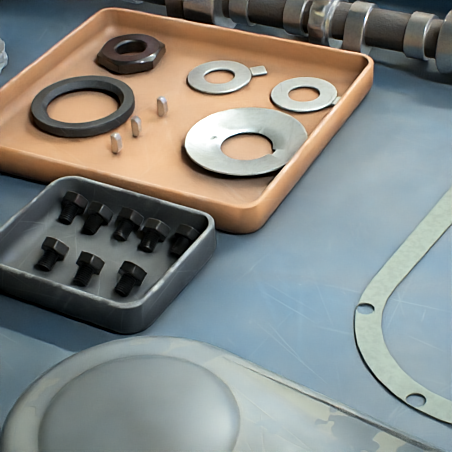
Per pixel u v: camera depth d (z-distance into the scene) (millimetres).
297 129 583
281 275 504
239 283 502
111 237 528
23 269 512
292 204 546
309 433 386
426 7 690
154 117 609
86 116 613
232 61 649
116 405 395
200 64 652
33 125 609
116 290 490
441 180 555
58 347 475
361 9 634
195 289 500
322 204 545
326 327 476
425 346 464
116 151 581
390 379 449
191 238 509
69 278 505
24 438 391
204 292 498
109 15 683
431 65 644
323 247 519
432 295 489
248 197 547
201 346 423
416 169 564
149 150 584
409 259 507
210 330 478
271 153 576
